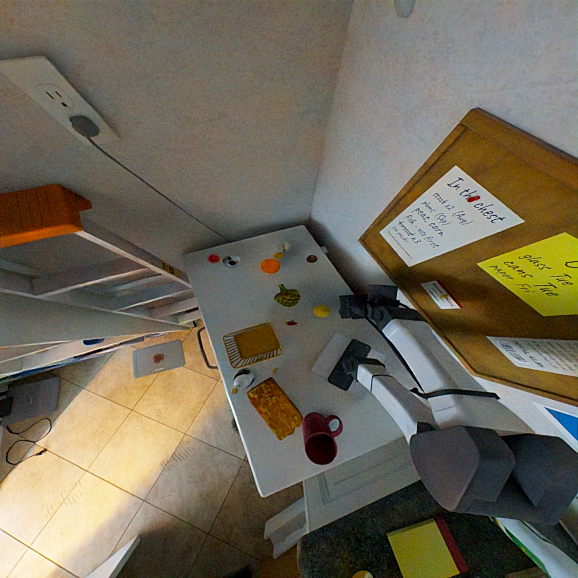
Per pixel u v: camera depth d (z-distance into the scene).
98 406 1.191
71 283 0.542
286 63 0.319
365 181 0.427
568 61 0.154
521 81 0.179
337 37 0.308
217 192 0.547
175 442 1.113
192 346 1.347
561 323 0.231
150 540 0.946
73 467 1.066
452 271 0.330
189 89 0.314
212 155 0.435
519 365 0.301
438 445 0.175
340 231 0.648
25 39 0.226
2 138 0.302
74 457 1.085
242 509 0.992
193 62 0.286
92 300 0.693
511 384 0.325
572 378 0.247
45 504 1.002
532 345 0.270
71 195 0.401
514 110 0.191
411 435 0.224
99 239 0.426
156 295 0.773
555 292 0.222
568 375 0.250
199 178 0.484
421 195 0.314
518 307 0.265
